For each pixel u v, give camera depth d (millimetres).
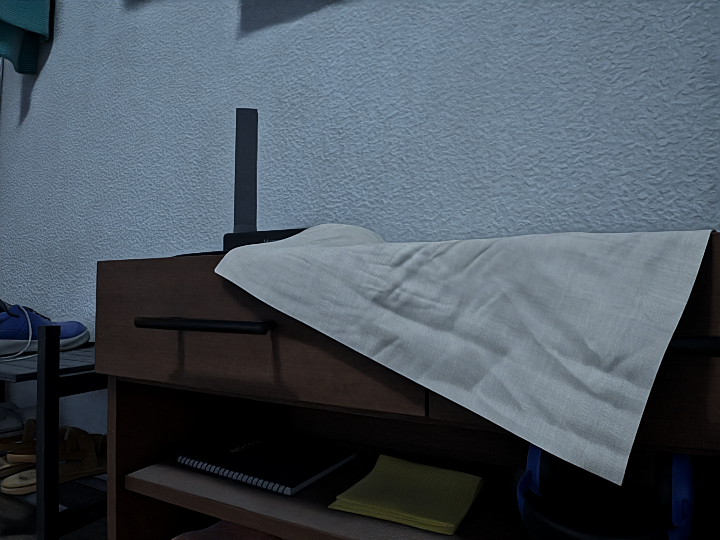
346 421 733
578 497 520
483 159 674
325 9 812
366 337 386
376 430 710
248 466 589
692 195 555
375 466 592
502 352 332
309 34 825
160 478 575
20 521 874
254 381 454
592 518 469
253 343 456
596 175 606
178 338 504
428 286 366
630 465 555
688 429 293
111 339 555
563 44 630
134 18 1053
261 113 866
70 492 1014
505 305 337
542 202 635
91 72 1119
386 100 750
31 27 1154
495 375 332
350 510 488
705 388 290
